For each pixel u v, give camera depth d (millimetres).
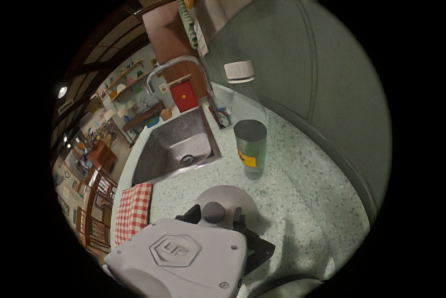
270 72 141
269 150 229
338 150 72
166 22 346
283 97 145
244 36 133
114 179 1814
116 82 1697
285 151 165
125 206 204
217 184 219
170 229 70
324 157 88
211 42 294
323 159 87
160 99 2673
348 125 50
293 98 124
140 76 1807
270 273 61
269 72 144
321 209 88
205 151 550
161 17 288
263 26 80
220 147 300
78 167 2978
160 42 461
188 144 637
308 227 98
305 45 53
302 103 111
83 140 5661
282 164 189
